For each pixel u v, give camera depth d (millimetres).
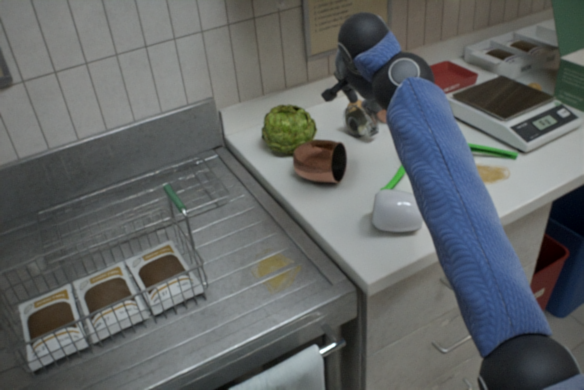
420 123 678
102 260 1026
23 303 933
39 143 1127
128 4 1079
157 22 1127
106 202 1191
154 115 1220
